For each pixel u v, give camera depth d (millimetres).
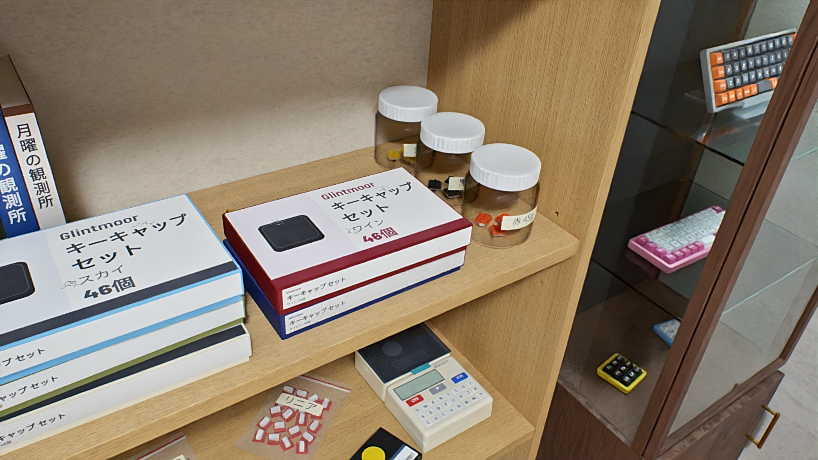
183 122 656
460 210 700
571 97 624
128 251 466
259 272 510
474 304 870
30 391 410
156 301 428
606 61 578
